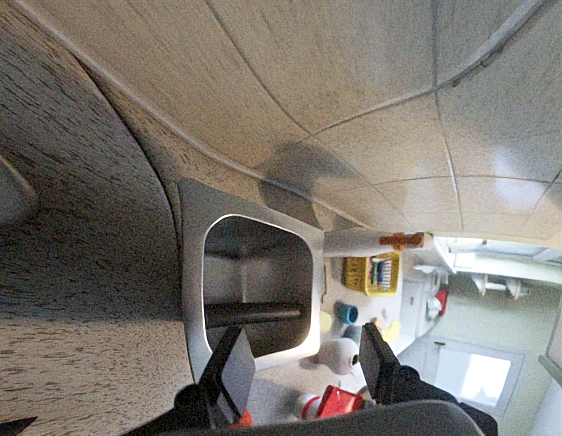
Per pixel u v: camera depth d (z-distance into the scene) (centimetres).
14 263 11.0
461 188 26.7
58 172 11.5
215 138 14.6
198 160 15.5
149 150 13.4
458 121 12.6
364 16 8.1
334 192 31.9
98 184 12.1
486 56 8.8
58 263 11.5
